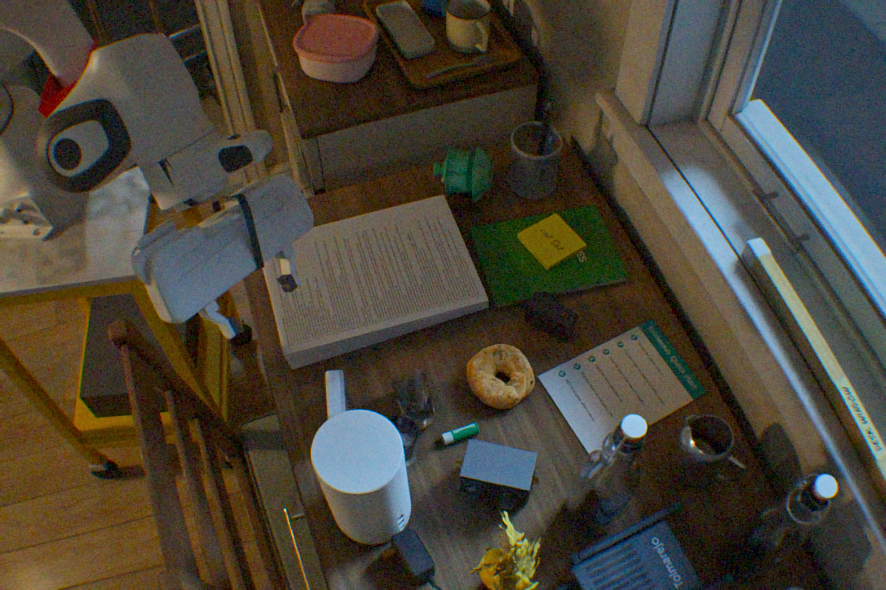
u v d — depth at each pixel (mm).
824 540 891
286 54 1399
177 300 715
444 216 1187
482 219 1225
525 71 1364
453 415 1029
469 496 917
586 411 1029
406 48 1388
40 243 1160
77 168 679
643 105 1044
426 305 1093
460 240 1160
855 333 859
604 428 1014
